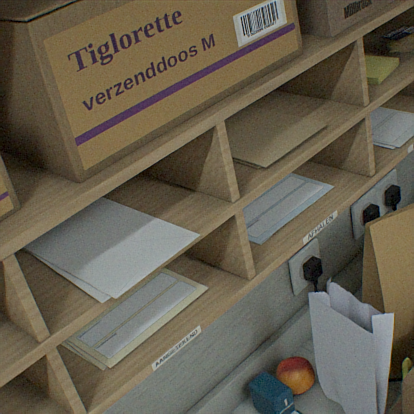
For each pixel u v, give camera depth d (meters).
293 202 0.867
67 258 0.665
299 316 1.305
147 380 1.064
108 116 0.576
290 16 0.702
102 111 0.570
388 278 1.126
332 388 1.154
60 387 0.600
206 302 0.735
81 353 0.701
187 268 0.795
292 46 0.717
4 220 0.547
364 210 1.373
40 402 0.651
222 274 0.772
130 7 0.559
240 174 0.746
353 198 0.861
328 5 0.745
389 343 0.991
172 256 0.652
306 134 0.786
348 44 0.794
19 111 0.590
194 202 0.715
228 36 0.648
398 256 1.122
